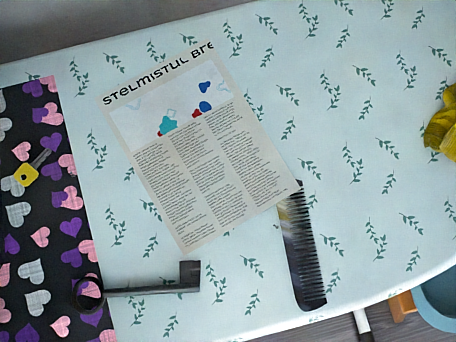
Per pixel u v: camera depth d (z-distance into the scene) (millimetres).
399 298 1690
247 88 1133
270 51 1144
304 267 1084
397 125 1123
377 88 1133
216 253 1088
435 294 1687
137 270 1083
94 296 1075
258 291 1078
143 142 1117
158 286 1069
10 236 1091
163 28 1151
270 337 1942
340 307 1075
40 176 1107
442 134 1101
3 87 1133
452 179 1108
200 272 1078
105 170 1110
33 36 1226
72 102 1129
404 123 1123
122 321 1070
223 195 1102
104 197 1103
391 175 1109
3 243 1085
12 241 1089
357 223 1096
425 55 1143
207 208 1099
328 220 1097
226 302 1075
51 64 1140
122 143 1117
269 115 1125
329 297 1076
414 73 1138
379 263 1085
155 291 1067
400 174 1109
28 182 1103
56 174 1108
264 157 1113
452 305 1682
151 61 1141
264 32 1149
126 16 1240
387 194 1104
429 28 1151
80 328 1066
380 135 1120
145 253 1088
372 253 1088
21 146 1116
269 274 1082
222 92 1131
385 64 1140
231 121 1123
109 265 1085
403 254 1088
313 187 1106
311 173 1109
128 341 1065
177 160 1112
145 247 1089
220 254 1088
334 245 1090
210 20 1153
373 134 1120
